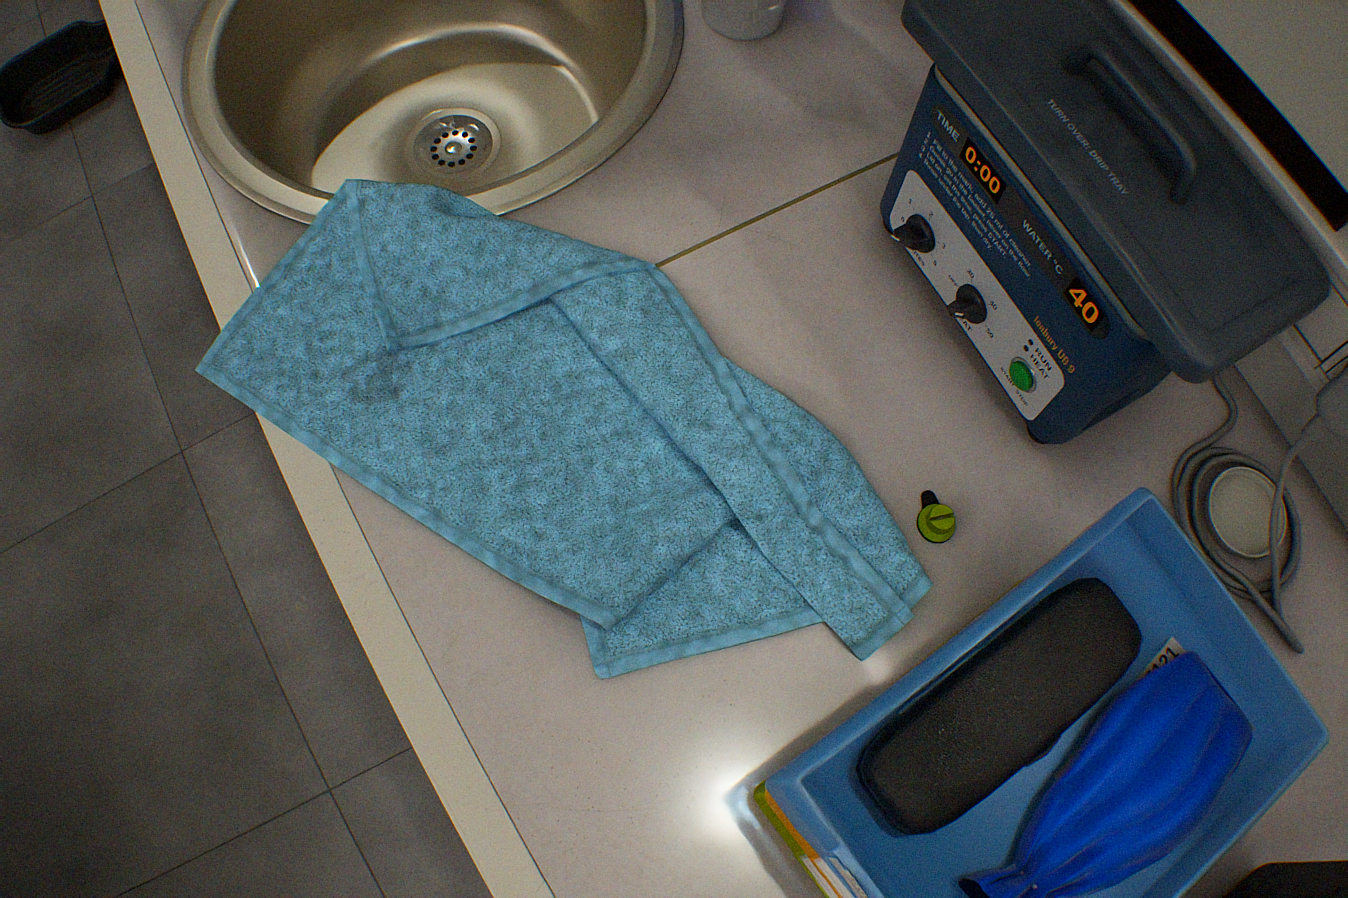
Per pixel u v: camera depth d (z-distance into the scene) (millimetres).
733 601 589
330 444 619
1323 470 611
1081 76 502
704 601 589
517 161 885
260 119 828
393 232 655
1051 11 519
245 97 793
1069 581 503
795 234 680
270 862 1379
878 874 446
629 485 613
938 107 545
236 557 1539
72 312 1689
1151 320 459
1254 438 634
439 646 581
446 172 887
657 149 703
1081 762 449
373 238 661
